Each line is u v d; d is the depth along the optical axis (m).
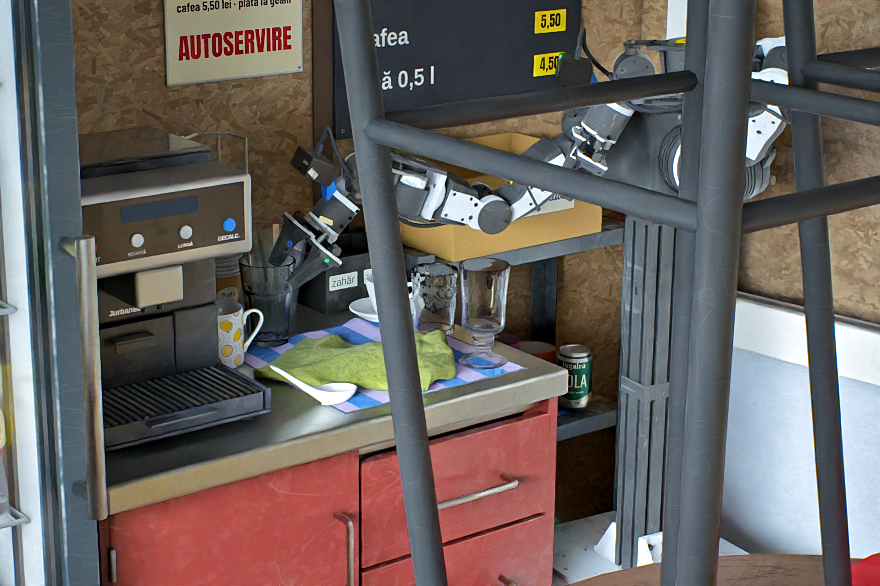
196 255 2.319
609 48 3.448
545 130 3.397
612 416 3.314
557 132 3.417
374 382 2.509
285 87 3.016
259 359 2.647
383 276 1.102
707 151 0.849
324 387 2.478
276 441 2.335
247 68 2.957
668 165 2.612
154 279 2.295
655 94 1.228
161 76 2.867
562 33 3.349
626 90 1.207
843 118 1.158
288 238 2.746
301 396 2.499
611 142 2.522
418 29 3.143
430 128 1.111
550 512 2.705
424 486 1.140
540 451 2.661
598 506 3.735
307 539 2.428
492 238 3.025
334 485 2.434
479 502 2.609
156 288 2.300
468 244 2.995
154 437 2.304
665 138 2.632
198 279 2.449
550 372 2.608
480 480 2.600
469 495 2.544
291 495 2.393
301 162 2.648
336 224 2.681
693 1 1.243
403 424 1.128
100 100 2.811
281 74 3.005
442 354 2.592
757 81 1.214
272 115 3.014
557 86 3.373
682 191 1.265
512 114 1.150
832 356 1.361
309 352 2.636
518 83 3.312
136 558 2.265
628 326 2.786
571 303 3.547
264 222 3.055
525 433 2.633
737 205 0.859
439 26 3.169
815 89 1.307
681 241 1.270
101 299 2.364
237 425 2.389
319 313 2.871
